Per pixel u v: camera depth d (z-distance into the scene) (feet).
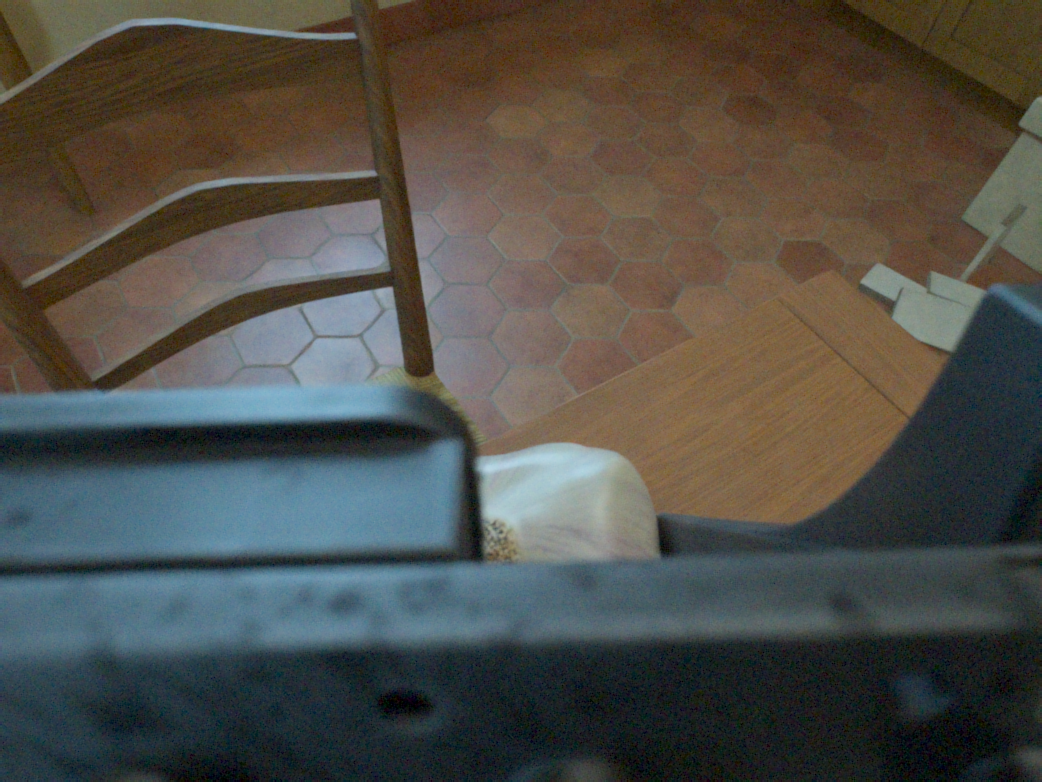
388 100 2.137
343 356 4.884
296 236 5.559
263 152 6.154
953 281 5.475
